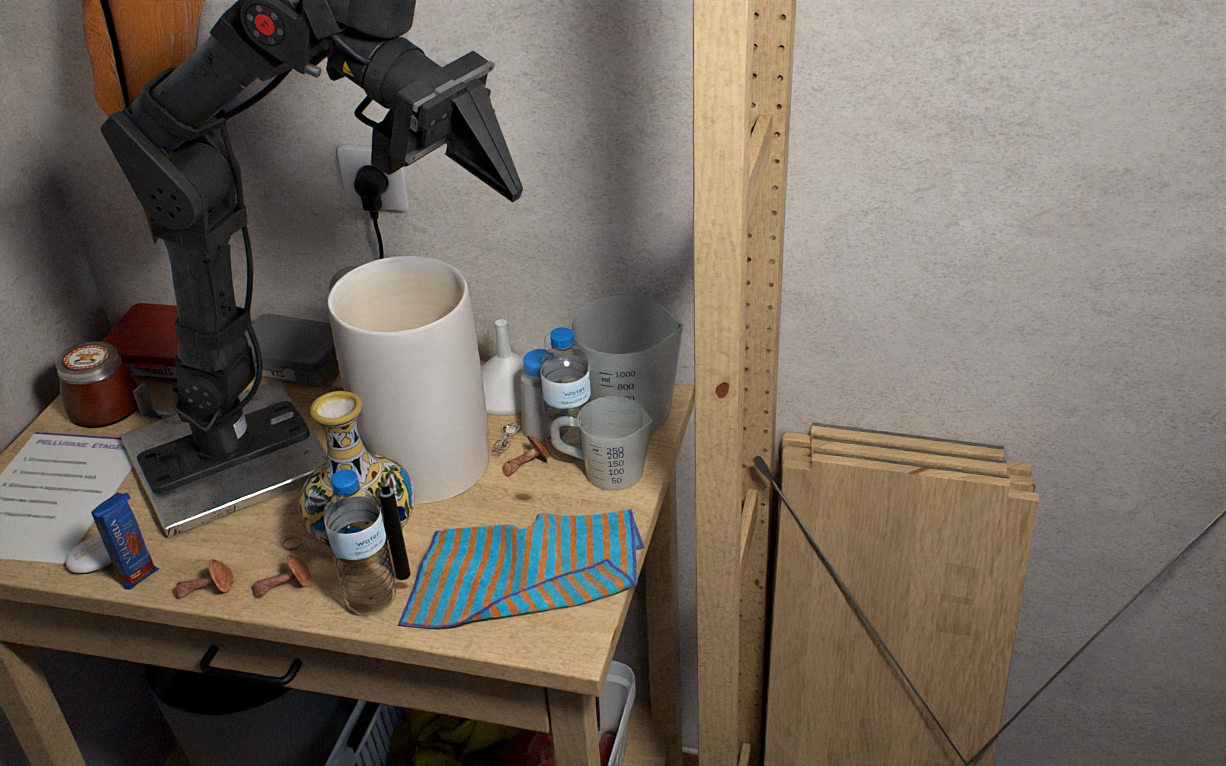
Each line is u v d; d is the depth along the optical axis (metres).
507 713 1.400
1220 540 1.618
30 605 1.492
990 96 1.344
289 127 1.586
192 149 1.318
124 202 1.726
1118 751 1.892
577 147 1.500
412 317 1.515
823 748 1.823
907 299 1.515
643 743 1.997
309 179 1.626
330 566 1.433
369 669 1.413
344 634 1.355
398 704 1.440
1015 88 1.333
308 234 1.681
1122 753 1.893
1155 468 1.576
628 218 1.542
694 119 1.092
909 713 1.755
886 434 1.637
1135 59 1.288
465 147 1.147
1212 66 1.276
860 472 1.597
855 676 1.749
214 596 1.408
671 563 1.802
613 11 1.388
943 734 1.757
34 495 1.550
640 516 1.472
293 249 1.703
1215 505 1.588
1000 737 1.939
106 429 1.643
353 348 1.376
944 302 1.505
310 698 1.799
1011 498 1.561
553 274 1.621
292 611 1.384
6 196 1.647
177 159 1.302
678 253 1.555
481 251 1.627
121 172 1.696
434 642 1.340
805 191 1.461
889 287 1.511
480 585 1.393
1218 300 1.423
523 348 1.708
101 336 1.859
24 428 1.728
